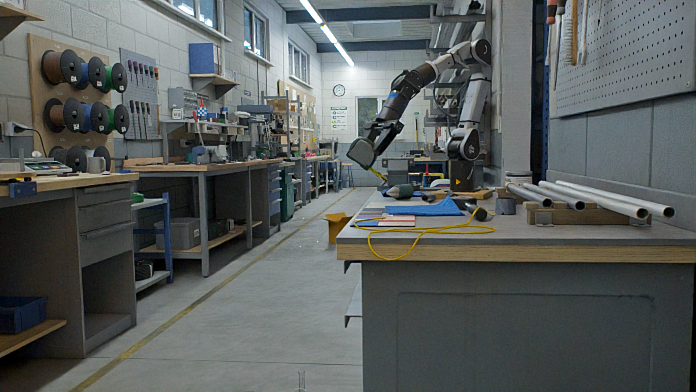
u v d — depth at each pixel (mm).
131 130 4658
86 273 3355
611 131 1418
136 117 4742
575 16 1539
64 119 3501
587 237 925
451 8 6966
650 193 1135
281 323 3352
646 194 1155
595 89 1488
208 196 6446
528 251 931
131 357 2838
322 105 14462
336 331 3193
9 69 3274
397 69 14168
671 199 1043
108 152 3993
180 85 5680
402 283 989
